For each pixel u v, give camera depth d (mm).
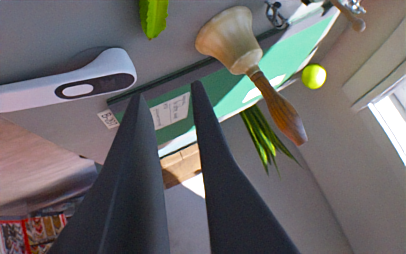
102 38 236
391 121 483
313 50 524
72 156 2789
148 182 63
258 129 894
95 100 324
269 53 394
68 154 2692
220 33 271
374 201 566
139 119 67
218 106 513
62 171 3162
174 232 1003
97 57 248
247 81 460
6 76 229
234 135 1184
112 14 217
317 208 882
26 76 239
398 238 434
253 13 297
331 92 708
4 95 221
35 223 5158
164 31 261
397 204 454
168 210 1065
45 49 220
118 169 53
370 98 508
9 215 4948
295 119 213
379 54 457
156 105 382
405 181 412
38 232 5020
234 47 263
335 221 819
